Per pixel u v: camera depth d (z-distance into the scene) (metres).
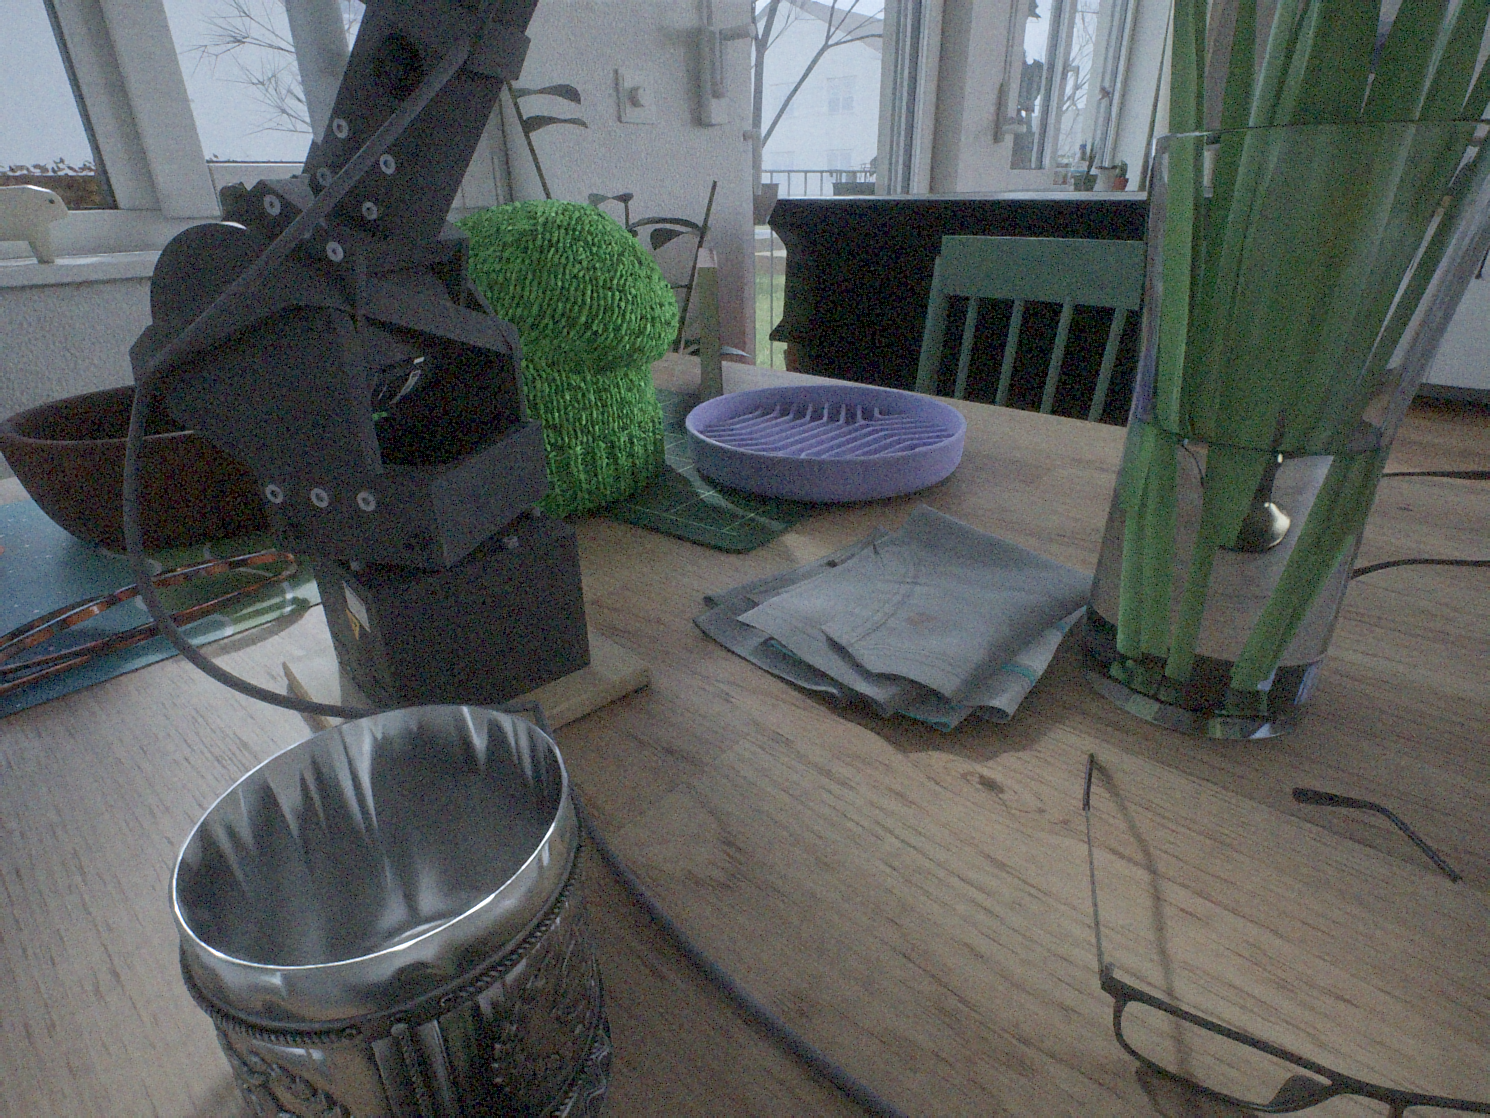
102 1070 0.207
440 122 0.253
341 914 0.205
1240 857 0.266
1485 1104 0.166
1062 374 1.273
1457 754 0.312
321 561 0.325
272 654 0.391
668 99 1.572
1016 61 2.551
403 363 0.296
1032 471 0.622
